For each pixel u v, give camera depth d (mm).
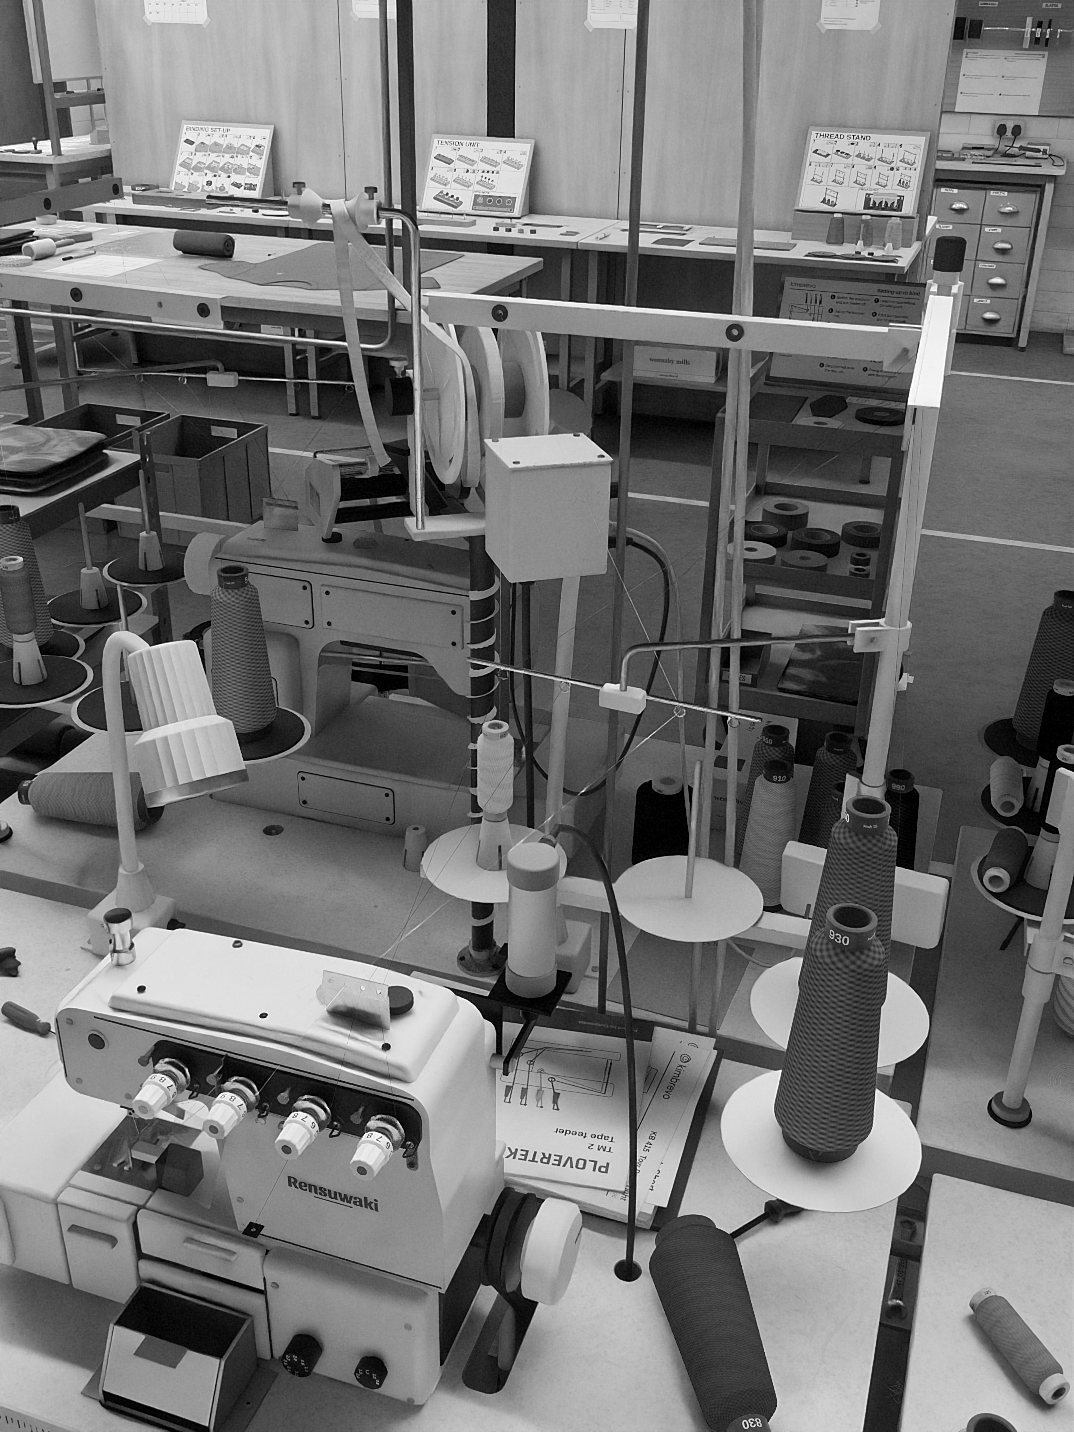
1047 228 7570
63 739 2662
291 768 1631
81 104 6148
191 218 5694
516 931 959
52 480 2271
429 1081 875
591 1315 1041
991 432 5967
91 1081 954
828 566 3193
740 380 992
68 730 2678
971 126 7477
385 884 1534
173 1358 941
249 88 6010
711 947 1442
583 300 5938
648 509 4988
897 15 5114
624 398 1069
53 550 4510
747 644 1007
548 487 1078
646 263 5787
